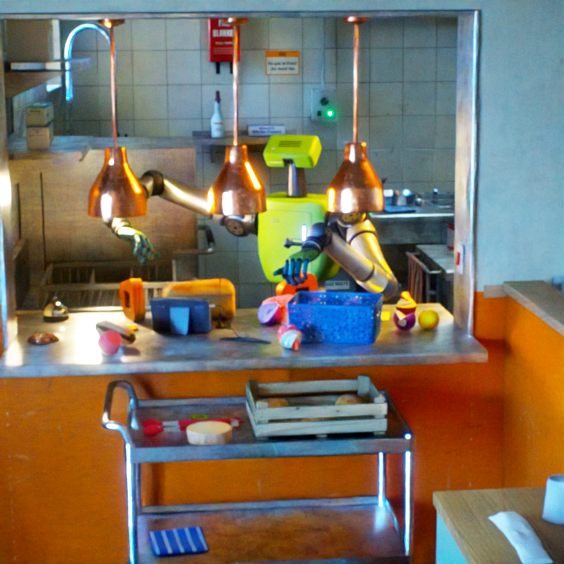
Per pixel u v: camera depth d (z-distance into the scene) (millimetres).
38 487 3924
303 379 3937
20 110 5335
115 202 3827
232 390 3923
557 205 3908
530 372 3702
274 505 3948
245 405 3860
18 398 3866
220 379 3913
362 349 3794
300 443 3437
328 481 4006
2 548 3949
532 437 3699
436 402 3990
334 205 3925
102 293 5042
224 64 7679
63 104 7563
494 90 3824
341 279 7468
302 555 3587
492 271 3928
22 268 4964
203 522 3837
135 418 3739
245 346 3843
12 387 3858
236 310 4347
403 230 7266
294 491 4002
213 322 4168
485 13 3779
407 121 7844
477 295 3938
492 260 3921
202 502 3981
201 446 3413
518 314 3814
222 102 7720
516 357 3849
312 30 7689
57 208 5189
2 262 3773
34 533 3950
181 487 3965
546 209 3907
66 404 3883
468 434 4019
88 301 4815
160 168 5197
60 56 7440
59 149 4532
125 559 3992
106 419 3426
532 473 3709
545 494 2835
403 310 4193
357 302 4036
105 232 5225
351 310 4043
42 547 3960
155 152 5184
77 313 4712
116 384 3799
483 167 3865
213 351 3786
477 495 2833
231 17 3710
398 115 7832
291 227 4484
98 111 7663
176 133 7729
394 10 3801
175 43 7630
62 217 5198
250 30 7656
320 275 4496
